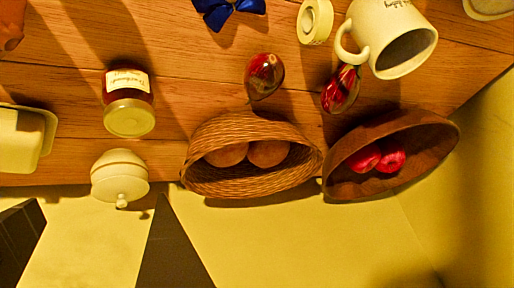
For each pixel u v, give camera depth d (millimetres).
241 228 722
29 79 409
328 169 658
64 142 519
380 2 397
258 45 455
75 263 567
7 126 415
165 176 679
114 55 411
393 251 841
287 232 759
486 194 739
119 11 366
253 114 554
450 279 816
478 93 753
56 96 441
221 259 665
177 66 450
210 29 414
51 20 355
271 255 711
